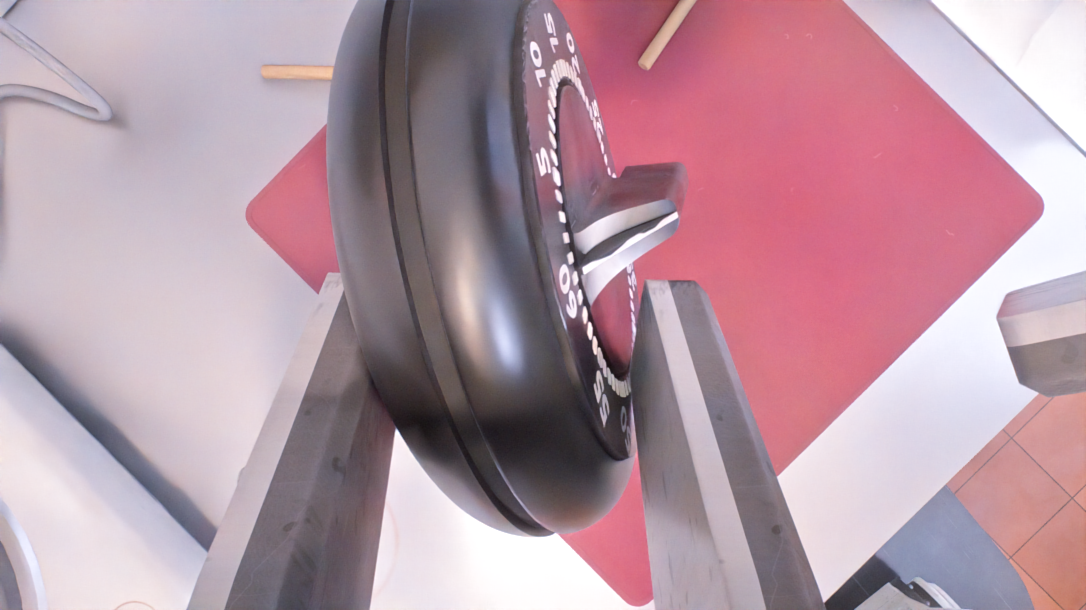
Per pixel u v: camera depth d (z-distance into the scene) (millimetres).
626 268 131
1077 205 433
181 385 450
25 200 451
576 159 102
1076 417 1319
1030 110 433
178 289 449
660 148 436
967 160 431
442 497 446
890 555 1163
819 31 433
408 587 447
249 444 449
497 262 74
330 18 444
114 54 448
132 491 416
